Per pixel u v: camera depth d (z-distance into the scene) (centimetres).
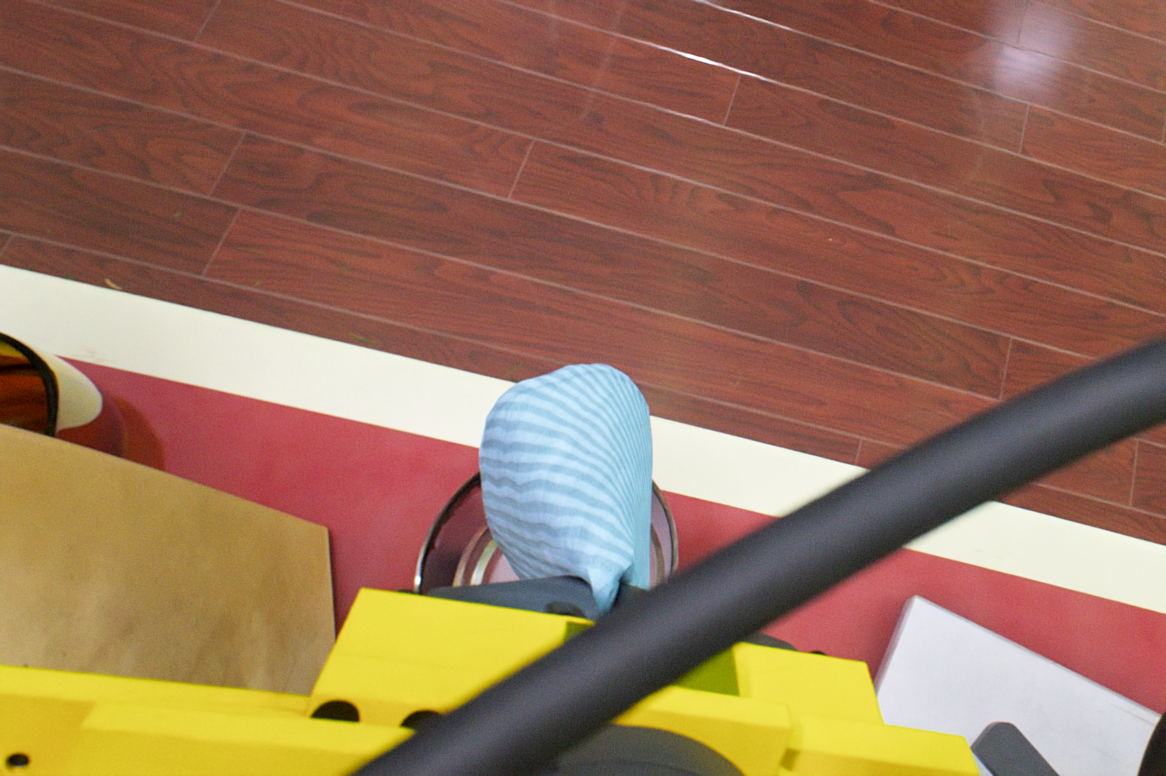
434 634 19.7
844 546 8.3
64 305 48.5
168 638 31.8
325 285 121.1
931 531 8.6
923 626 49.9
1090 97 155.0
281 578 40.9
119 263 117.4
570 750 7.7
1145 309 143.8
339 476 48.2
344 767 16.6
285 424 48.6
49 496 28.0
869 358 132.2
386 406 49.7
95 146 121.3
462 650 19.5
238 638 36.3
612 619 7.9
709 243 133.1
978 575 52.9
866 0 152.4
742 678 21.2
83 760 15.8
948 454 8.6
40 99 122.0
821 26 149.0
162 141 123.1
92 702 17.5
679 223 133.2
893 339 133.9
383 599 20.2
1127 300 143.7
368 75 131.4
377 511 48.1
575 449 29.0
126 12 127.7
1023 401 9.0
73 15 126.3
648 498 33.7
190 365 48.6
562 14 140.4
